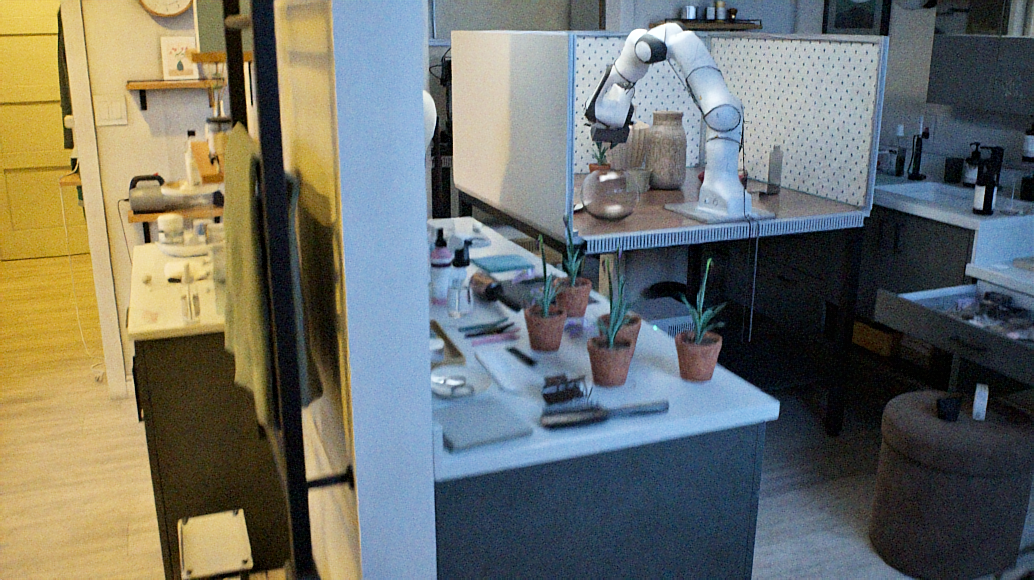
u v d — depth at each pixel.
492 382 1.728
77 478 3.122
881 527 2.641
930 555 2.507
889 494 2.592
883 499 2.625
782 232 3.055
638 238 2.846
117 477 3.134
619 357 1.670
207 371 2.094
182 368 2.071
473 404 1.586
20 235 5.990
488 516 1.470
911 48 3.836
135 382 2.415
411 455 1.390
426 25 3.898
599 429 1.529
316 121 1.377
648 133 3.585
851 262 3.259
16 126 5.822
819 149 3.431
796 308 3.881
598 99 3.362
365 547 1.402
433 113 2.962
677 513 1.616
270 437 1.613
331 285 1.398
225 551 1.759
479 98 3.359
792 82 3.533
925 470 2.468
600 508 1.550
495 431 1.478
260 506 2.230
